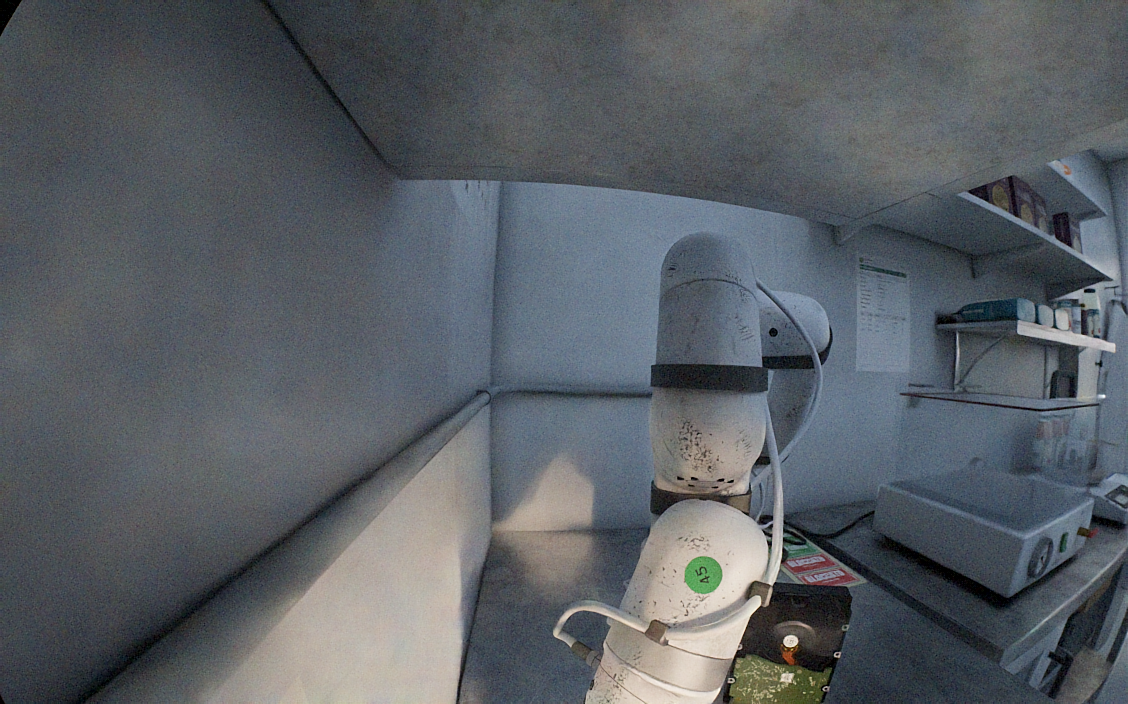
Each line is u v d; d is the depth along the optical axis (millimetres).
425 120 138
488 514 686
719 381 227
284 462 107
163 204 54
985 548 425
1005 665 293
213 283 74
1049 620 310
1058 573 391
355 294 160
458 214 367
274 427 103
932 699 260
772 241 808
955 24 62
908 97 98
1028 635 299
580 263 749
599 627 457
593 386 744
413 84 114
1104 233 1152
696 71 108
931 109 100
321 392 134
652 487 298
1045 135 87
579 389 737
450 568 353
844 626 280
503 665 375
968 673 277
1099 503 512
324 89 108
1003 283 956
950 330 898
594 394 761
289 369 112
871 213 206
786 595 301
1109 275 754
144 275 52
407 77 109
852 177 164
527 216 731
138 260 50
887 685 299
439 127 144
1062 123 77
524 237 732
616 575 591
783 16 79
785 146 148
